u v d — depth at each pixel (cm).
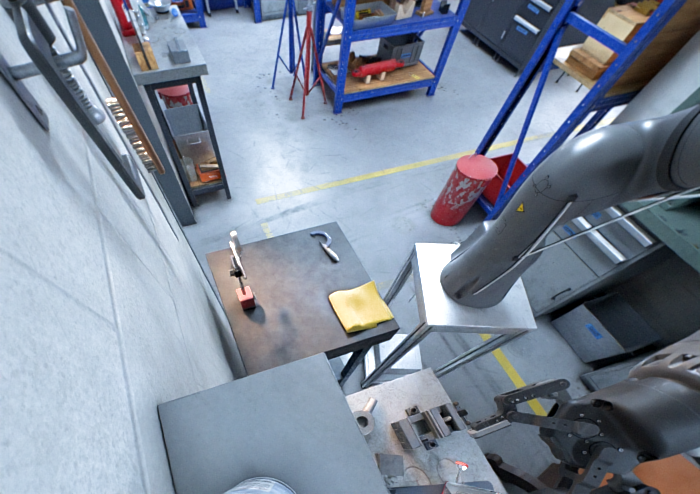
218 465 24.4
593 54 137.1
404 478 70.4
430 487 69.4
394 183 237.4
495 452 155.6
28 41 19.2
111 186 38.1
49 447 13.3
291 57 270.1
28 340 14.5
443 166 246.6
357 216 222.2
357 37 226.0
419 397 78.4
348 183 236.6
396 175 241.2
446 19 234.4
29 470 11.9
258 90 287.5
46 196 21.2
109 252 29.1
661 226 116.0
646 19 123.5
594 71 137.0
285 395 26.8
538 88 154.1
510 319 83.8
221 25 339.4
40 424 13.3
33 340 14.8
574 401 24.4
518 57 292.7
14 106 21.4
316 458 24.7
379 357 150.5
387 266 203.7
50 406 14.3
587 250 145.1
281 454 24.8
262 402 26.5
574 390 169.9
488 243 70.6
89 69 51.0
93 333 20.6
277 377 27.5
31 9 20.2
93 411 17.4
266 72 300.7
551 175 51.6
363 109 277.4
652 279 161.6
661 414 20.5
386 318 87.3
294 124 266.6
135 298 31.5
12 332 13.7
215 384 58.5
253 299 84.3
